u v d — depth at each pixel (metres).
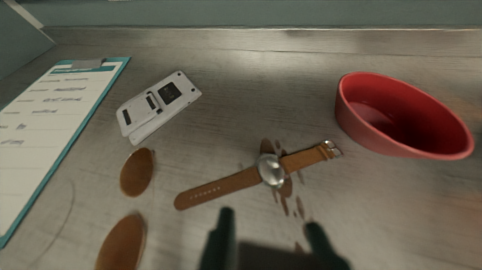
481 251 0.144
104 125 0.287
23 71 0.453
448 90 0.270
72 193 0.211
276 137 0.239
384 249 0.150
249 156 0.223
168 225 0.178
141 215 0.187
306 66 0.350
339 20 0.335
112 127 0.282
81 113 0.309
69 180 0.223
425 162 0.197
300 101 0.283
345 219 0.167
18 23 0.475
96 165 0.235
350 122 0.204
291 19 0.354
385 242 0.153
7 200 0.210
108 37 0.484
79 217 0.191
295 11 0.338
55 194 0.212
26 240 0.180
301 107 0.274
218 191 0.195
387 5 0.297
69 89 0.367
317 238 0.100
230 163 0.219
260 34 0.373
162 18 0.418
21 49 0.478
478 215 0.160
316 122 0.251
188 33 0.412
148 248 0.166
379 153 0.205
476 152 0.200
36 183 0.222
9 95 0.378
